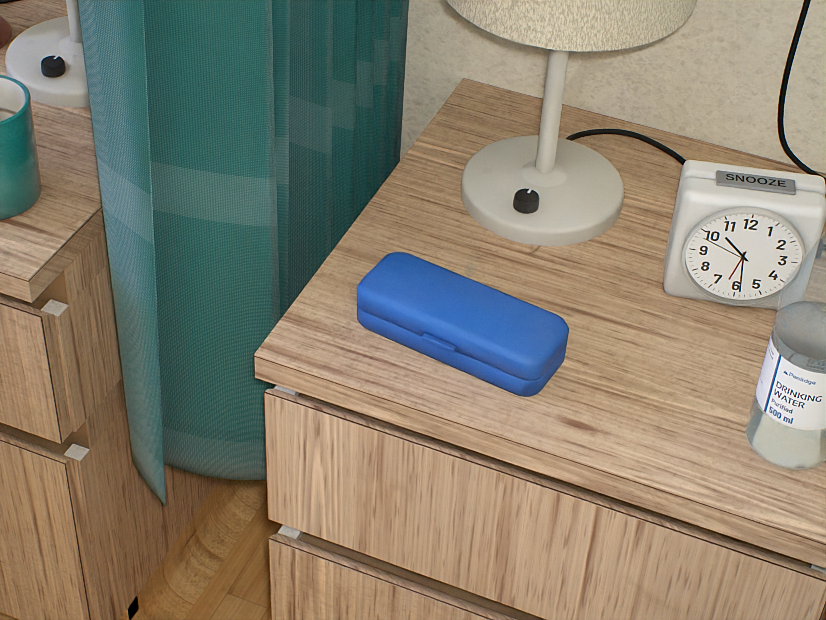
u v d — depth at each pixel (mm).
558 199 1263
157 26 1082
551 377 1131
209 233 1192
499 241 1252
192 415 1328
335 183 1330
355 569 1270
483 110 1397
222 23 1067
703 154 1359
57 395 1295
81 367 1316
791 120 1330
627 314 1189
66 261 1238
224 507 1734
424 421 1107
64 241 1227
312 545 1301
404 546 1222
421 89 1469
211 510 1712
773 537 1037
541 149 1263
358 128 1331
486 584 1210
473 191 1274
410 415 1109
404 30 1399
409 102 1485
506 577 1195
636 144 1367
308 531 1261
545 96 1231
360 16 1257
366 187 1371
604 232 1267
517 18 1087
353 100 1268
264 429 1330
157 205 1187
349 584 1284
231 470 1365
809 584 1066
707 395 1124
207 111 1118
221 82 1099
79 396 1329
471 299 1133
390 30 1351
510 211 1253
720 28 1303
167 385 1314
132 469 1479
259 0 1049
